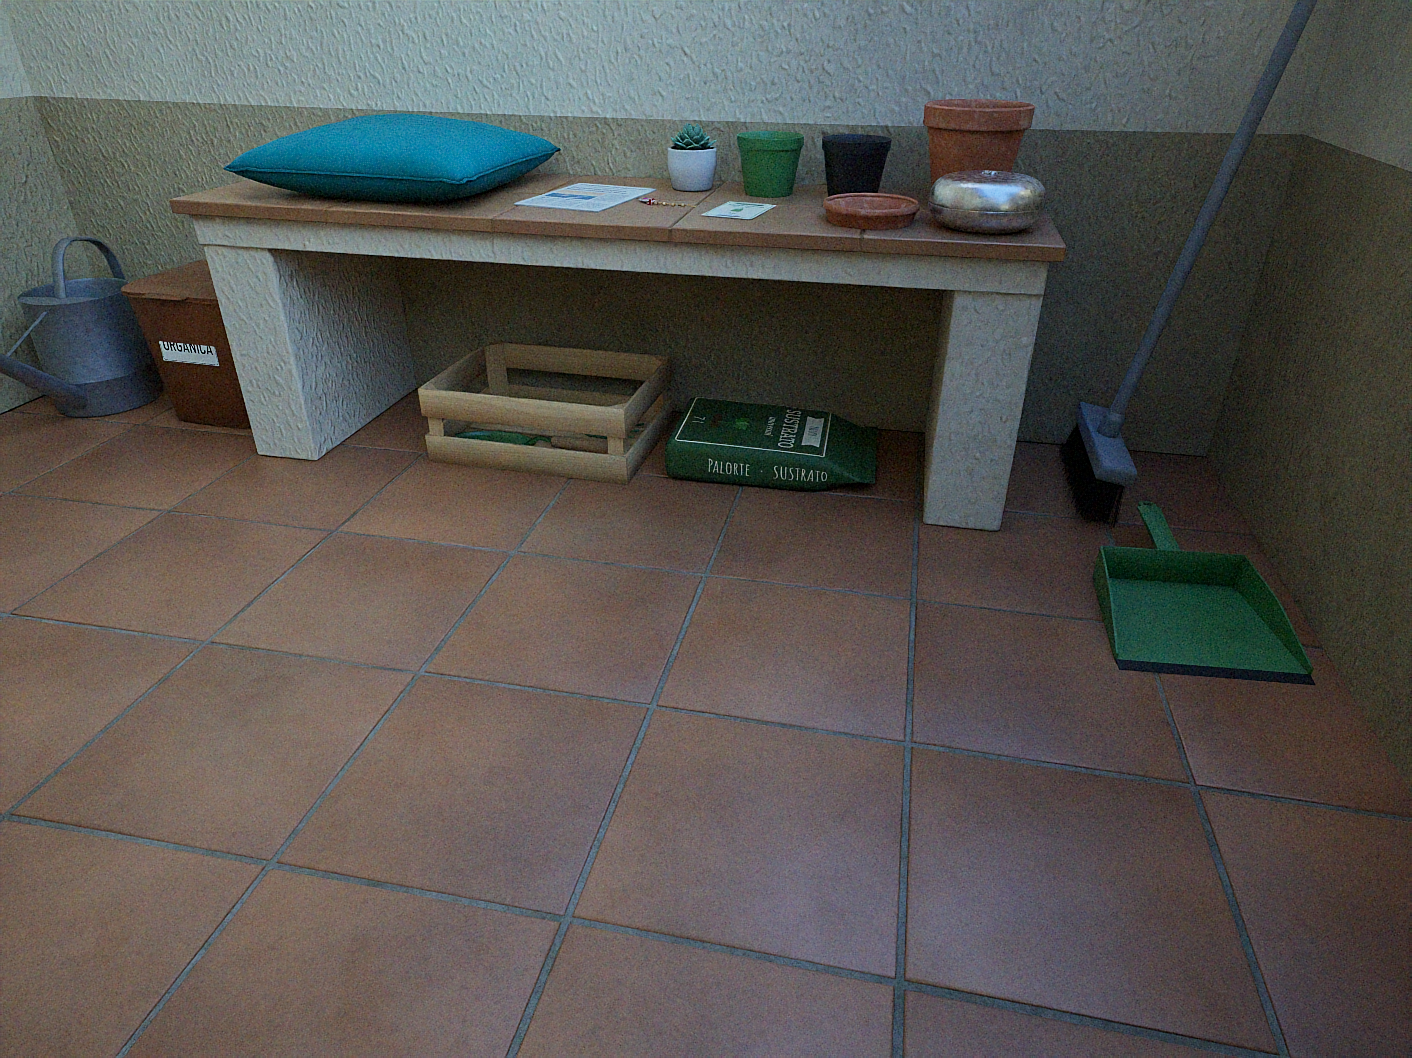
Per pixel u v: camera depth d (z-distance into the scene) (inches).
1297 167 57.64
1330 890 34.67
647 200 57.76
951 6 57.81
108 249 75.33
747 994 30.79
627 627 48.83
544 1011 30.24
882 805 38.07
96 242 74.14
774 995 30.77
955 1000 30.70
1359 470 45.97
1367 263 47.55
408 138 55.50
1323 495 49.37
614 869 35.18
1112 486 57.46
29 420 72.32
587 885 34.54
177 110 71.55
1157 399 66.67
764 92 62.32
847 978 31.33
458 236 55.54
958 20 58.09
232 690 44.22
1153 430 67.79
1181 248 61.66
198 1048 29.22
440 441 65.36
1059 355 66.59
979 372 53.29
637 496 61.89
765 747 40.98
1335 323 50.23
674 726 42.13
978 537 57.37
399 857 35.65
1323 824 37.43
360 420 71.08
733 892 34.30
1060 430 69.20
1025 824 37.25
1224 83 56.86
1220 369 64.81
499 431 68.33
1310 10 47.75
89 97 72.55
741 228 51.59
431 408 64.22
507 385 74.26
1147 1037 29.78
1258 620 49.56
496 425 70.96
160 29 68.83
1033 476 64.87
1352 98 51.41
